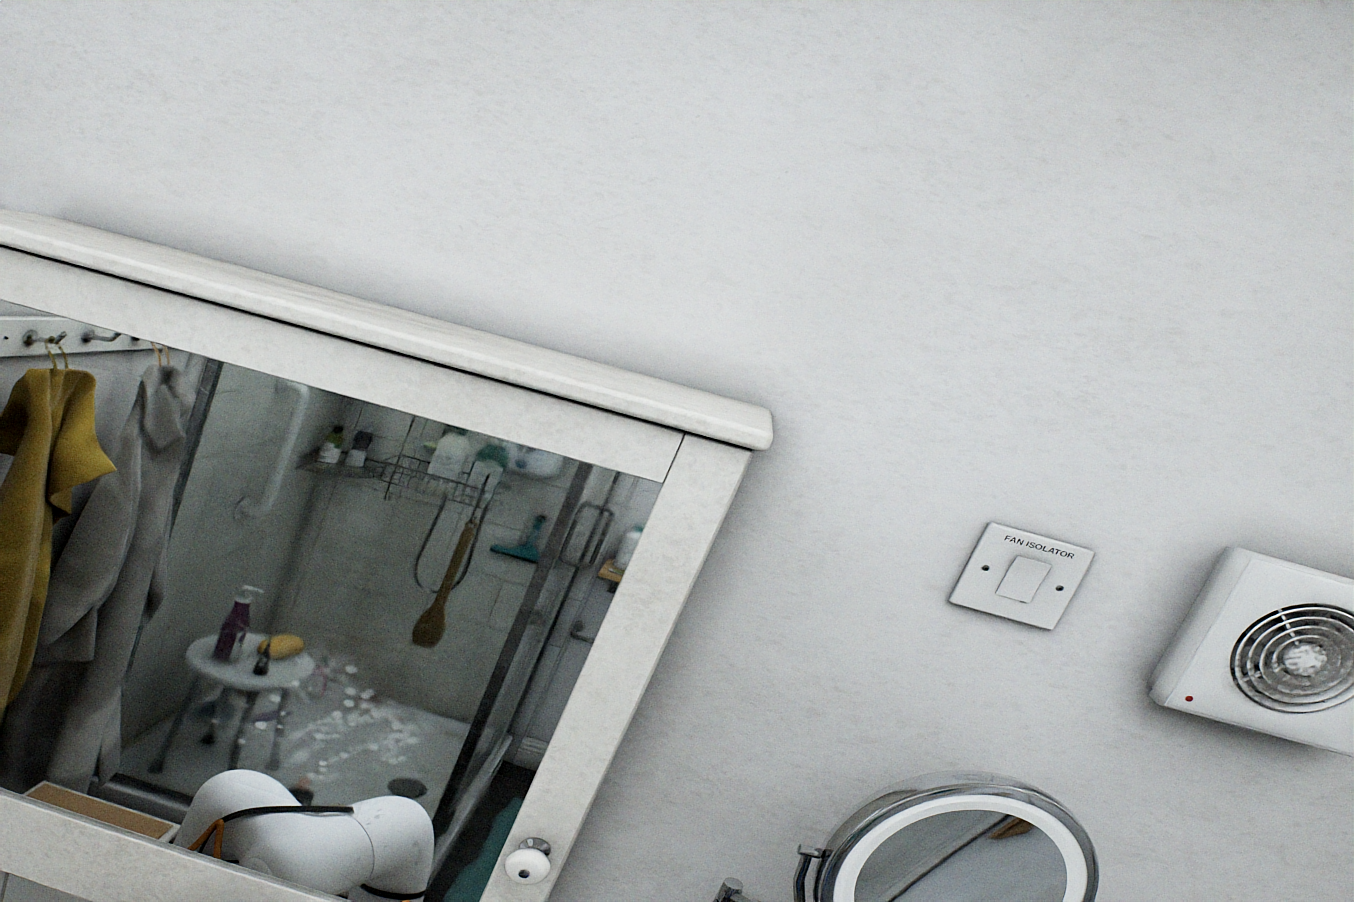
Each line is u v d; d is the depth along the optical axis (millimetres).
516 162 755
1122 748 796
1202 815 800
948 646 795
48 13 770
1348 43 676
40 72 780
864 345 755
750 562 798
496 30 737
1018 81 706
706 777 840
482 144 755
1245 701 729
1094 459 753
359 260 783
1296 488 741
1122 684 786
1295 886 804
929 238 735
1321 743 730
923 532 779
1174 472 749
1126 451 750
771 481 783
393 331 617
